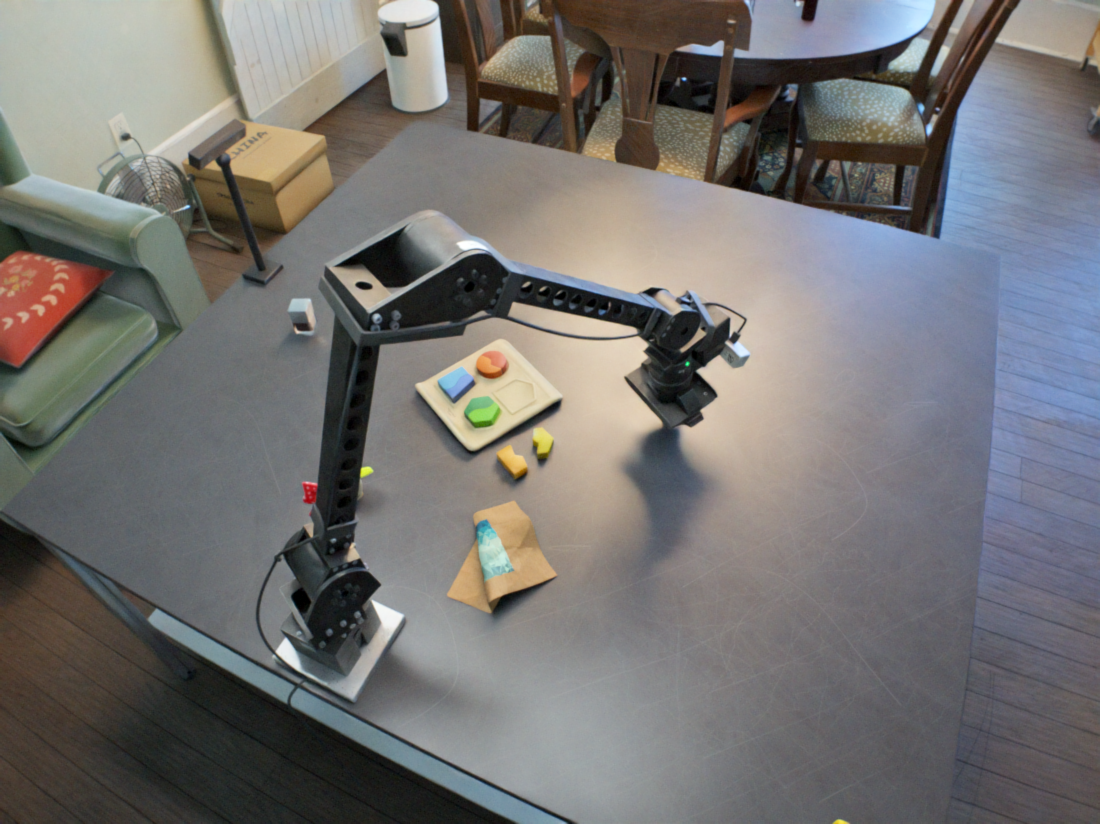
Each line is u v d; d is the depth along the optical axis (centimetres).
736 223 154.5
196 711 158.1
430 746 87.1
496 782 84.2
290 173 265.3
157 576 102.8
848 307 136.6
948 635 94.0
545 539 105.9
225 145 126.1
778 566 101.9
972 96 338.4
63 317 173.6
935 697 88.6
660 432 118.3
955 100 208.6
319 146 275.9
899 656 92.5
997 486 192.1
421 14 303.9
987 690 156.1
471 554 104.2
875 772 83.1
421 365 129.4
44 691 160.3
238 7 269.1
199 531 107.8
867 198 280.2
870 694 89.4
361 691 91.3
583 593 100.2
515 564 101.3
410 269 66.3
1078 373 218.3
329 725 134.2
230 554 105.2
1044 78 353.1
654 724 88.2
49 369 169.6
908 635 94.3
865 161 228.1
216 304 141.9
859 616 96.5
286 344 133.9
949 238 264.1
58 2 212.6
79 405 172.7
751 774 83.8
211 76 278.7
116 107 245.2
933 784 81.7
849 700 89.1
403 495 111.5
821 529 105.6
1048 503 187.8
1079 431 203.3
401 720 89.2
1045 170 295.0
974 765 145.6
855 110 228.6
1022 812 138.5
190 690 161.3
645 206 159.2
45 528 108.3
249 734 154.8
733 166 217.7
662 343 95.1
